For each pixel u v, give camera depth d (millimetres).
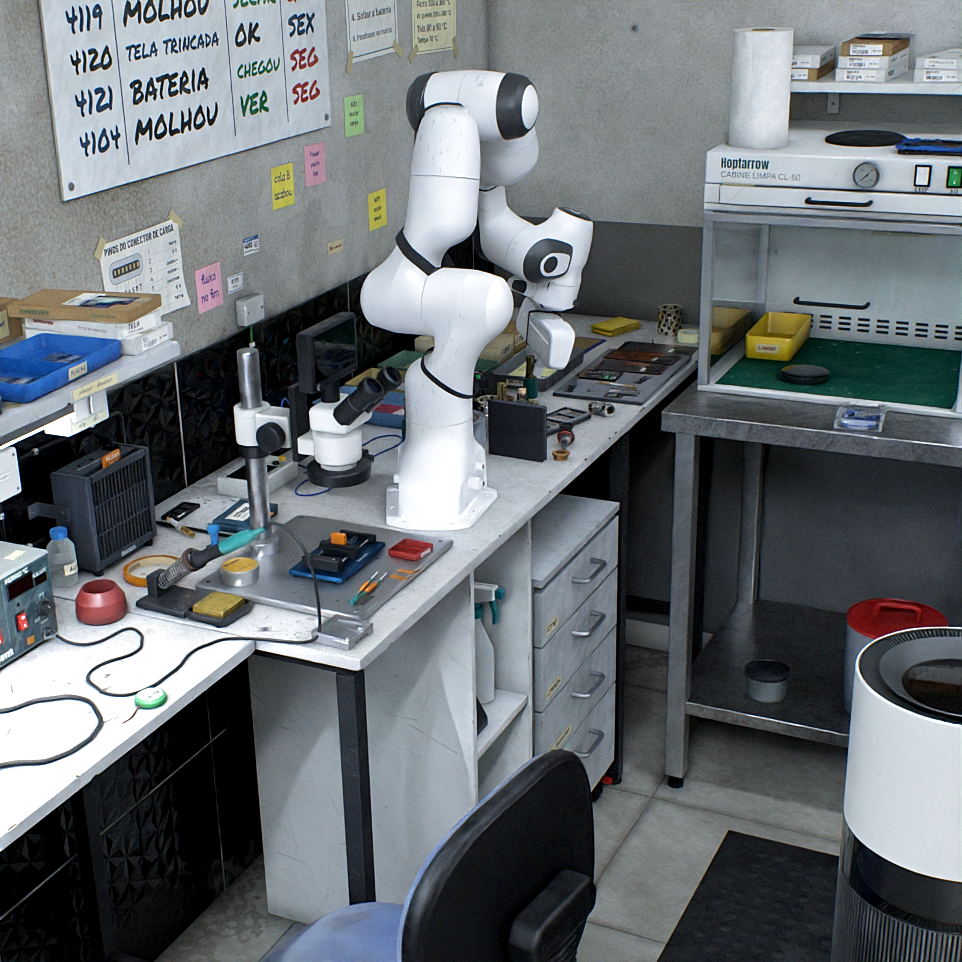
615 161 3454
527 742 2760
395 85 3130
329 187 2952
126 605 2168
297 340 2102
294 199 2844
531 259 2731
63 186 2254
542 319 2883
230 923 2869
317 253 2946
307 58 2803
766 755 3348
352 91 2978
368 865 2201
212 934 2840
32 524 2300
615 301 3572
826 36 3150
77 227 2305
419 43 3195
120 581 2285
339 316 2177
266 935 2832
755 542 3520
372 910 2153
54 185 2245
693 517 3009
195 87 2510
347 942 2085
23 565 2032
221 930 2851
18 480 2203
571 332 2833
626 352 3274
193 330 2613
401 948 1641
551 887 1767
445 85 2427
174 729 2722
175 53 2449
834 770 3281
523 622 2674
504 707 2685
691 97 3324
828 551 3538
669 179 3410
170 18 2425
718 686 3217
